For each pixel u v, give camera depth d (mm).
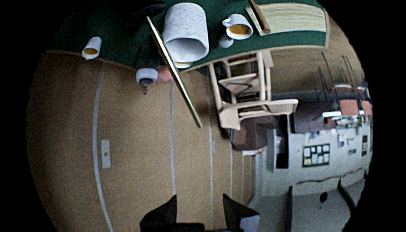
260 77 867
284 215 2664
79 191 493
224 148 2003
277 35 305
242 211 125
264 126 2416
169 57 226
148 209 885
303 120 3421
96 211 550
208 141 1649
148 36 330
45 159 322
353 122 2117
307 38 263
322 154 3271
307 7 121
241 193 2625
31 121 216
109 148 713
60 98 434
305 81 2002
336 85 979
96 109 649
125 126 821
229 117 1141
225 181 1985
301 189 3592
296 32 259
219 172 1837
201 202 1449
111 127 736
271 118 1849
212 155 1706
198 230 99
